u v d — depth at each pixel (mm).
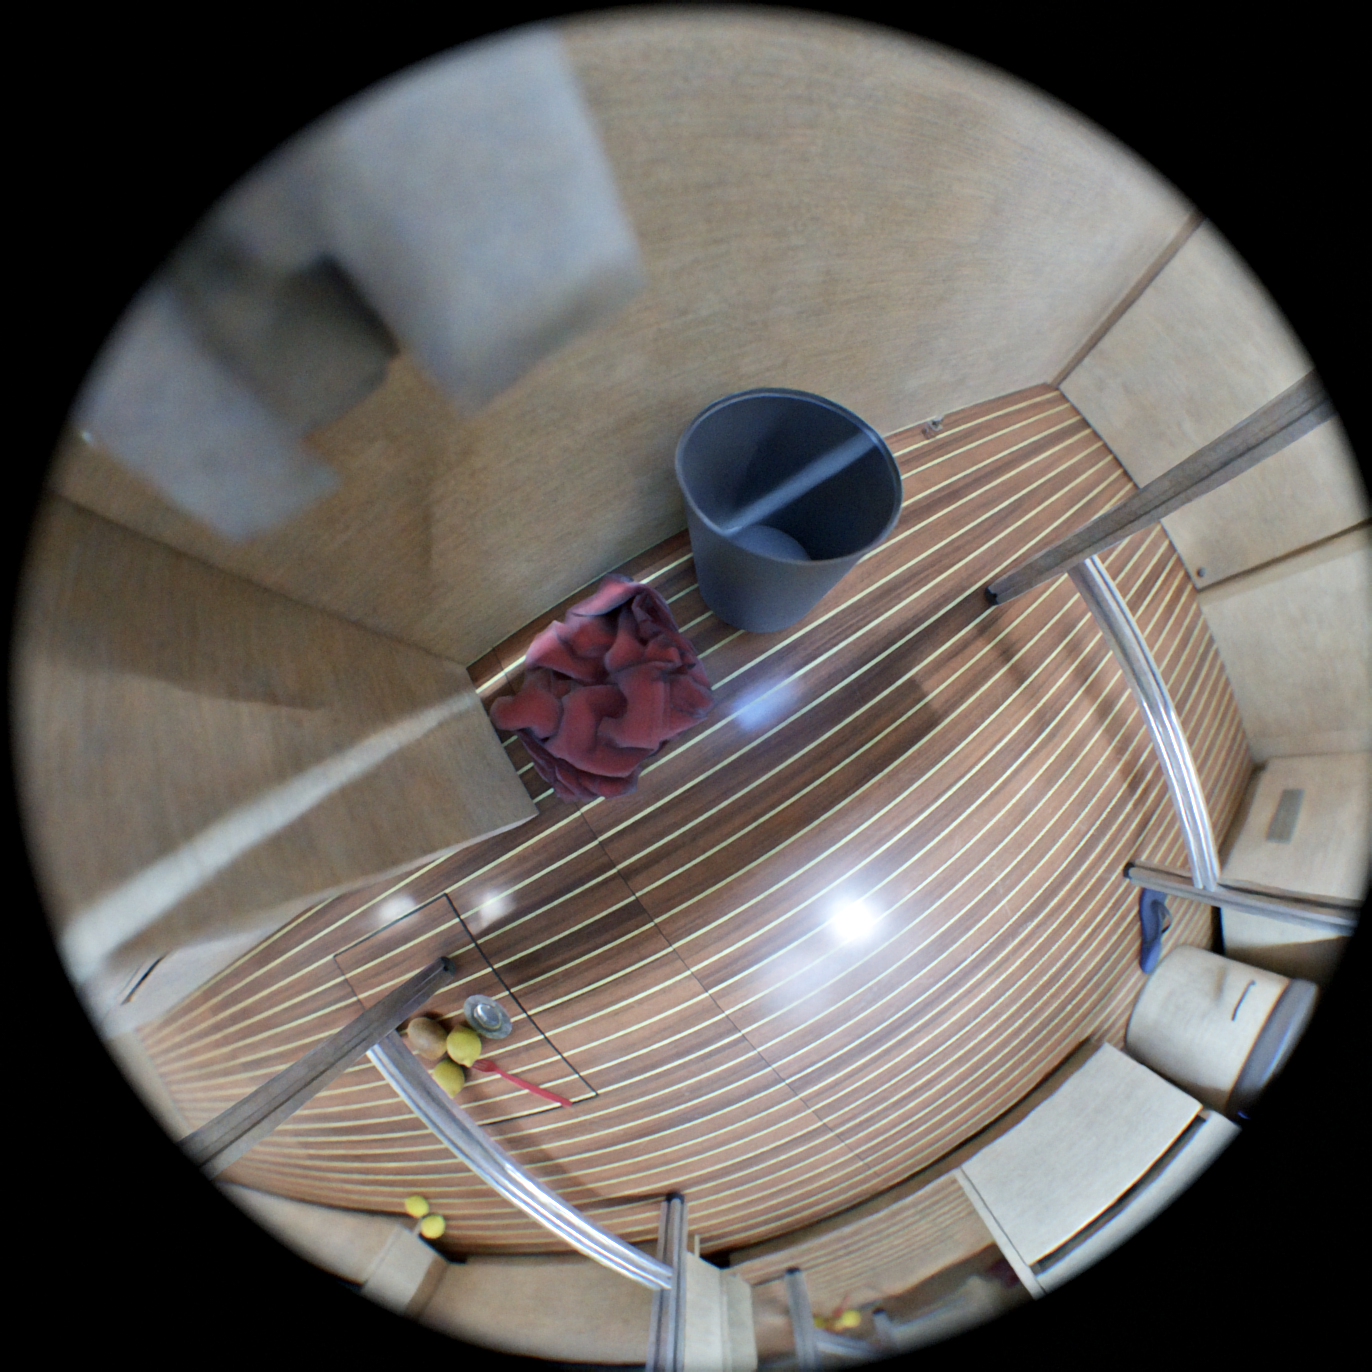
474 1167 259
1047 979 492
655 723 488
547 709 488
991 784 553
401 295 52
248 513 78
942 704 573
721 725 569
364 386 125
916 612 595
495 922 522
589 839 545
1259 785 469
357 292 93
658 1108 469
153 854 75
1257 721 509
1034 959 501
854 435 368
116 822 60
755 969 514
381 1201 360
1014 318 403
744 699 574
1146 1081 260
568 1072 479
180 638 127
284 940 495
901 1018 494
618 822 549
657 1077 481
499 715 475
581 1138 452
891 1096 465
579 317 90
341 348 96
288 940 496
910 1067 475
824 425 382
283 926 501
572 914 527
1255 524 374
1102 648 589
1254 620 456
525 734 510
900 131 107
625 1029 496
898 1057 480
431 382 194
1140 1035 401
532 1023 494
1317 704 306
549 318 85
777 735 567
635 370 289
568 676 553
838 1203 411
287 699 212
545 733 501
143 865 67
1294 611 332
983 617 595
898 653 585
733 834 546
